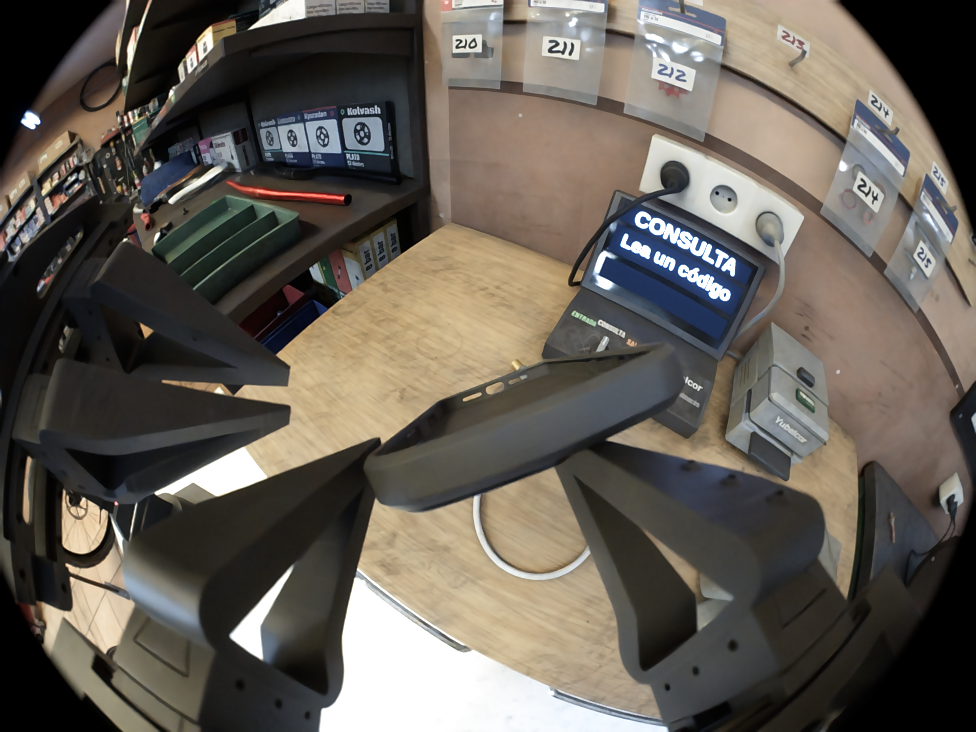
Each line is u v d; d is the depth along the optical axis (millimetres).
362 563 270
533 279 526
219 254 418
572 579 263
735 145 256
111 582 620
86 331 50
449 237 603
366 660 312
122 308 54
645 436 356
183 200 743
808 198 223
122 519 228
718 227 321
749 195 263
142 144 640
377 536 288
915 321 137
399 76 435
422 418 146
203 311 75
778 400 255
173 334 69
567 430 64
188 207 699
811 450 242
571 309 414
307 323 746
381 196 559
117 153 1444
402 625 352
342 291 793
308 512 51
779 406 256
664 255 361
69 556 372
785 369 277
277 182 684
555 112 376
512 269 541
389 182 585
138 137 781
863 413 290
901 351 181
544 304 489
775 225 241
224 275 374
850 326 261
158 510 304
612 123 344
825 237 233
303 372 406
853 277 223
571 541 287
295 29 199
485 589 260
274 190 578
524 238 581
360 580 336
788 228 248
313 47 246
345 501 68
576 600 250
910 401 179
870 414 276
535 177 479
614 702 173
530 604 250
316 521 53
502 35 308
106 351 61
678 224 337
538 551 282
